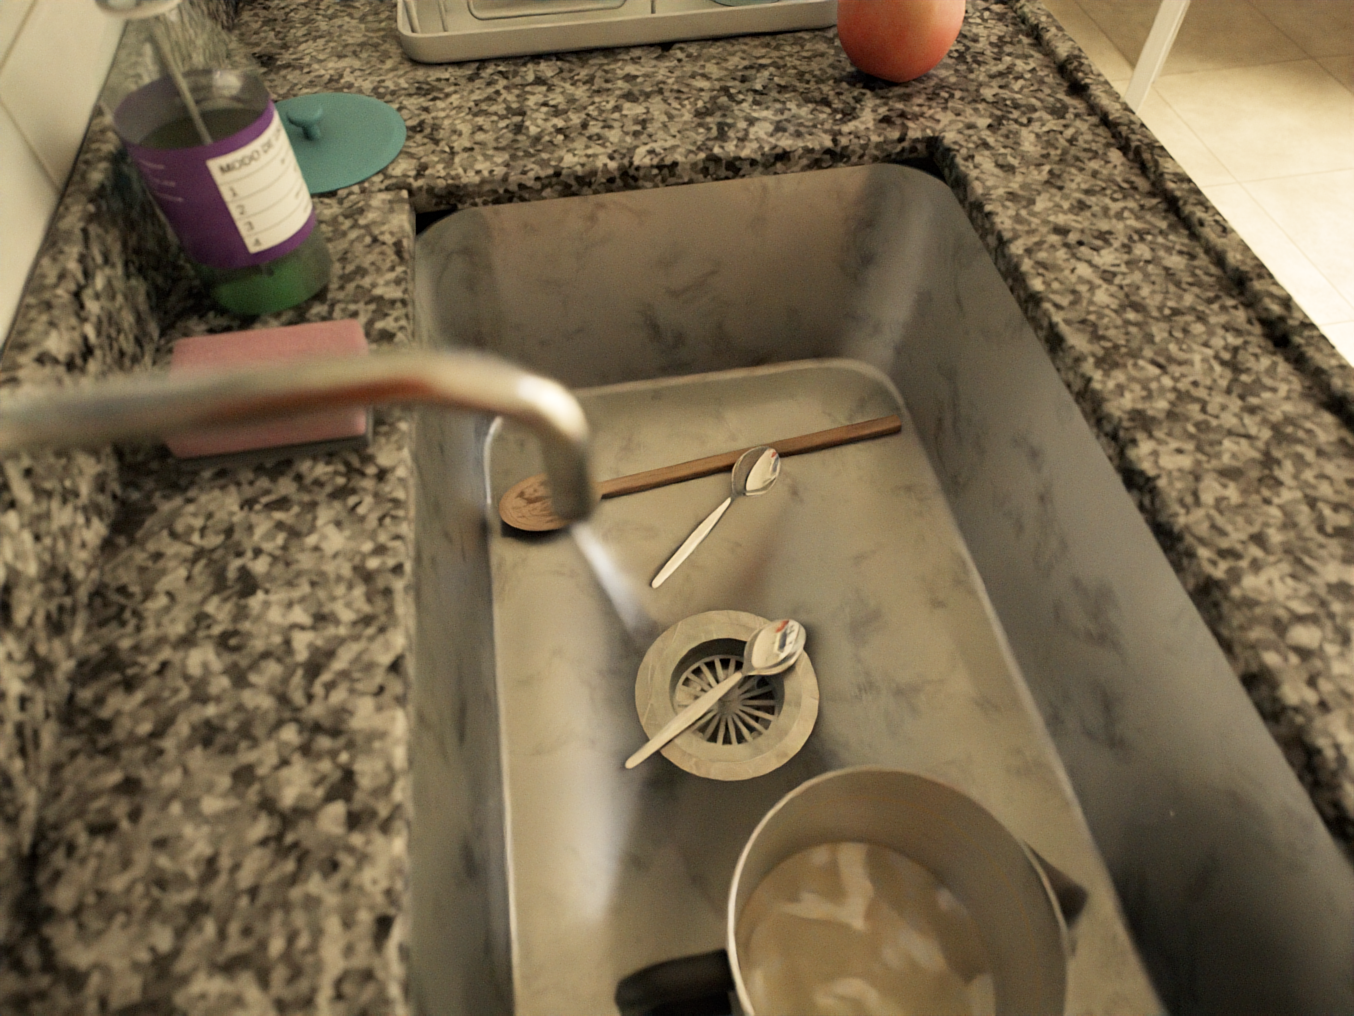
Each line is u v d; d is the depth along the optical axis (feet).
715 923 1.570
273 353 1.397
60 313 1.268
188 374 0.462
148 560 1.291
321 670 1.187
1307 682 1.171
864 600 1.950
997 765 1.734
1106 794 1.591
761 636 1.874
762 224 2.041
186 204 1.401
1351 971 1.124
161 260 1.608
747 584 1.976
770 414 2.271
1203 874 1.367
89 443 0.457
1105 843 1.609
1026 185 1.809
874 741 1.763
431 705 1.355
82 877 1.037
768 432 2.235
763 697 1.922
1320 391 1.473
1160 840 1.458
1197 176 6.700
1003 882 1.402
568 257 2.018
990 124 1.941
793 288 2.188
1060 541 1.651
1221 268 1.655
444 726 1.405
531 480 2.104
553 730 1.779
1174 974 1.460
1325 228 6.327
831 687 1.830
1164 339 1.546
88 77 1.578
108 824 1.072
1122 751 1.532
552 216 1.937
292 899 1.020
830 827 1.574
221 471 1.386
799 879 1.600
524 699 1.818
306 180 1.808
